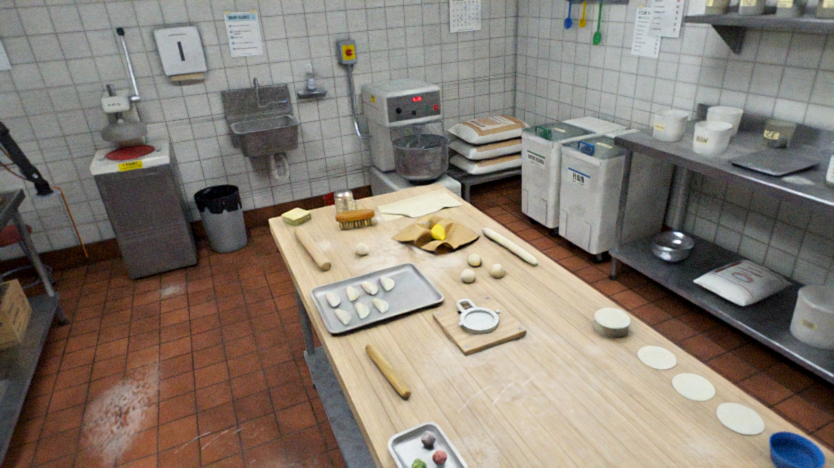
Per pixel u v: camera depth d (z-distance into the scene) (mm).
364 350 1286
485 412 1081
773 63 2519
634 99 3360
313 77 3808
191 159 3679
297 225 1977
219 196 3768
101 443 2173
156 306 3109
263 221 4072
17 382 2251
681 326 2658
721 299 2512
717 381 1124
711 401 1074
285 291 3180
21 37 3028
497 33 4286
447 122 4416
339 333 1355
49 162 3329
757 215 2773
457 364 1221
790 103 2490
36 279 3498
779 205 2652
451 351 1265
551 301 1432
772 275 2529
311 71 3712
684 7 2884
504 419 1062
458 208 2045
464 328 1312
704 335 2583
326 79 3853
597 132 3350
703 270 2758
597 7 3468
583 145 3250
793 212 2596
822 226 2485
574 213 3215
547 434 1021
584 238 3170
